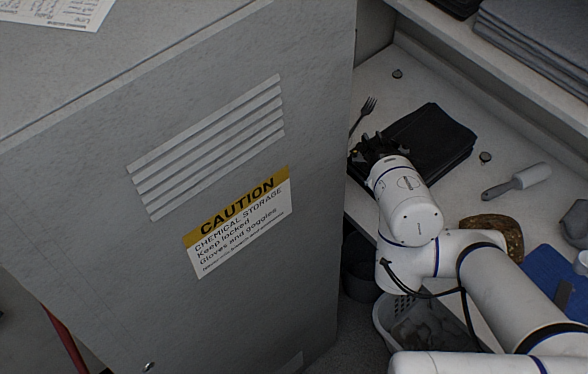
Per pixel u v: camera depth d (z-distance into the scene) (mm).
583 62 1189
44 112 696
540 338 687
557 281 1505
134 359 1232
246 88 885
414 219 1031
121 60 741
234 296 1363
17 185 712
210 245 1127
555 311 777
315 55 949
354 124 1823
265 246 1297
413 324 2336
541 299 814
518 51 1294
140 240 961
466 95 1880
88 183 792
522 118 1741
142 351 1231
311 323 1921
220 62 809
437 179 1683
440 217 1038
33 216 764
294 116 1027
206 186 978
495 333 836
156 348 1267
